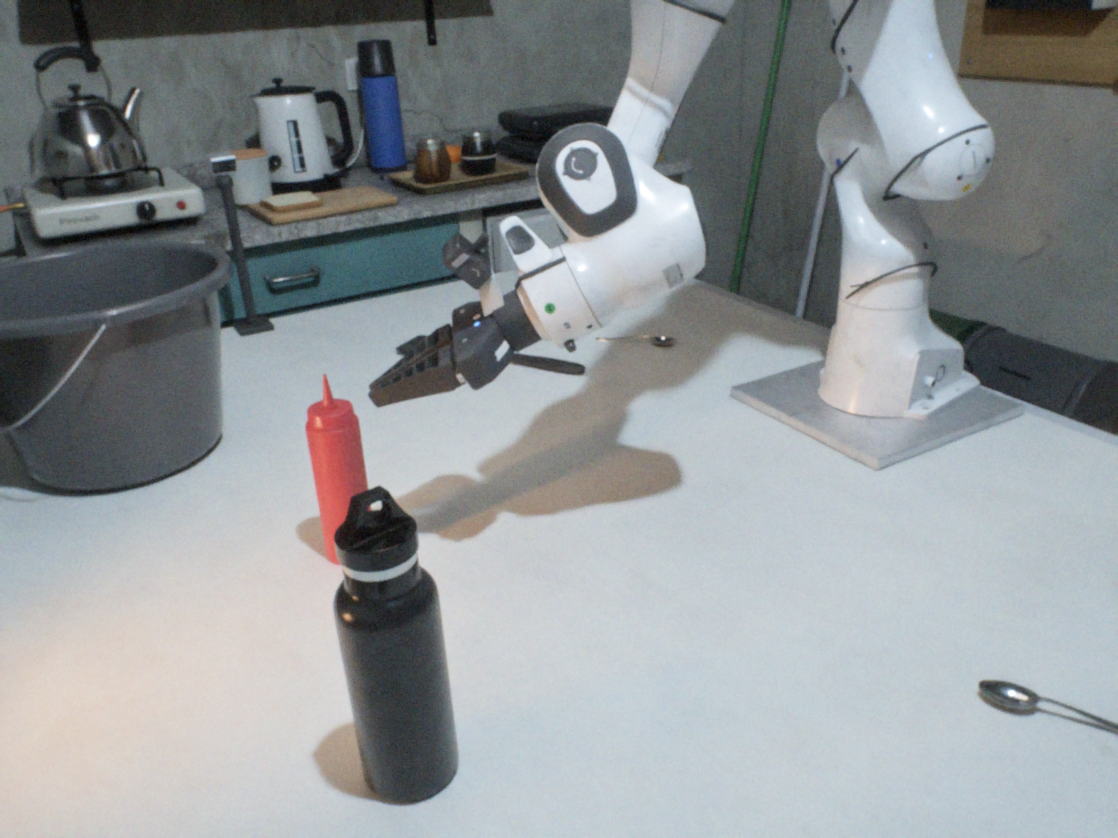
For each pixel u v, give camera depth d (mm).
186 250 1254
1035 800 665
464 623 877
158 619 903
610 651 832
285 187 2048
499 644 847
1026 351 2114
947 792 675
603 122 2260
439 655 655
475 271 848
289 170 2033
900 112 1032
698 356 1464
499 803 683
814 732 734
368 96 2192
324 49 2238
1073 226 2144
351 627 620
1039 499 1035
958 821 652
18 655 862
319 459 920
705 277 3133
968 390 1252
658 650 830
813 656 815
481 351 852
